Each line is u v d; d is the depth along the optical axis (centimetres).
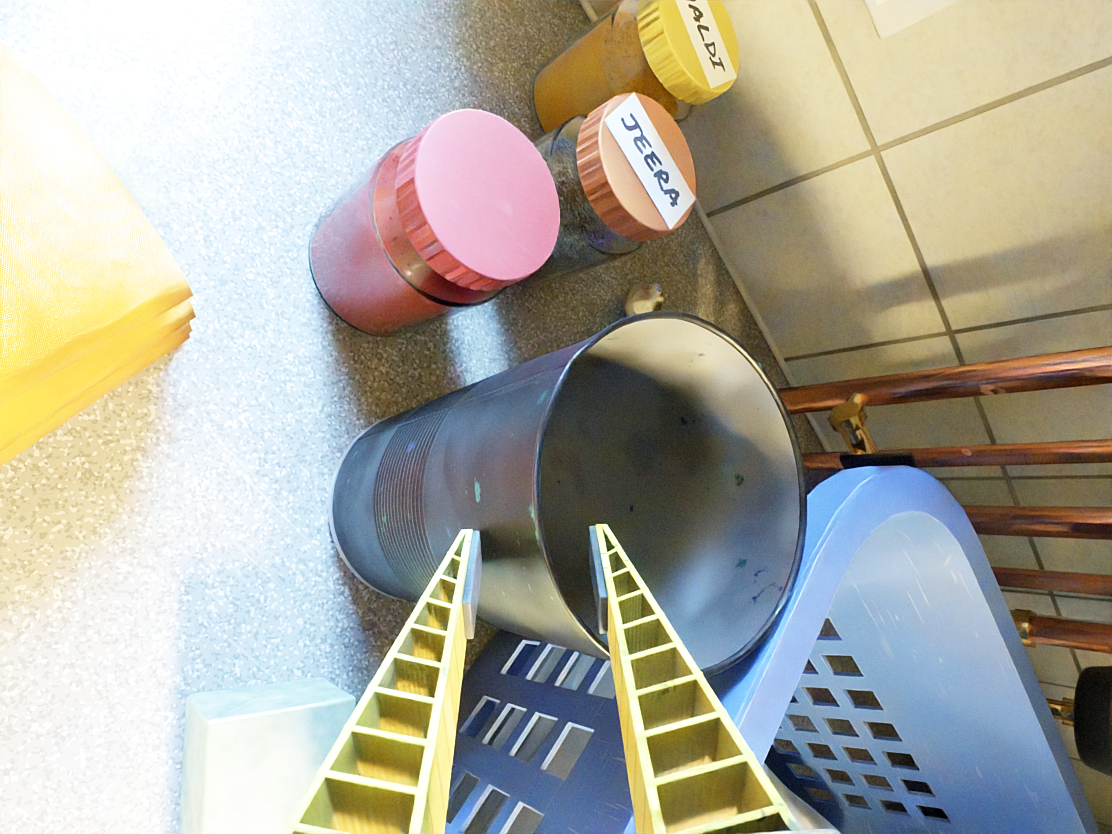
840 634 35.7
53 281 19.5
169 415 28.4
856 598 33.3
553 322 42.4
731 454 23.0
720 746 11.5
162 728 27.2
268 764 25.8
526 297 41.2
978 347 47.2
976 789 39.5
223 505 29.4
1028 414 48.4
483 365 38.8
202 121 30.1
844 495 22.9
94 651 26.0
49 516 25.4
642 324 19.0
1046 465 50.3
